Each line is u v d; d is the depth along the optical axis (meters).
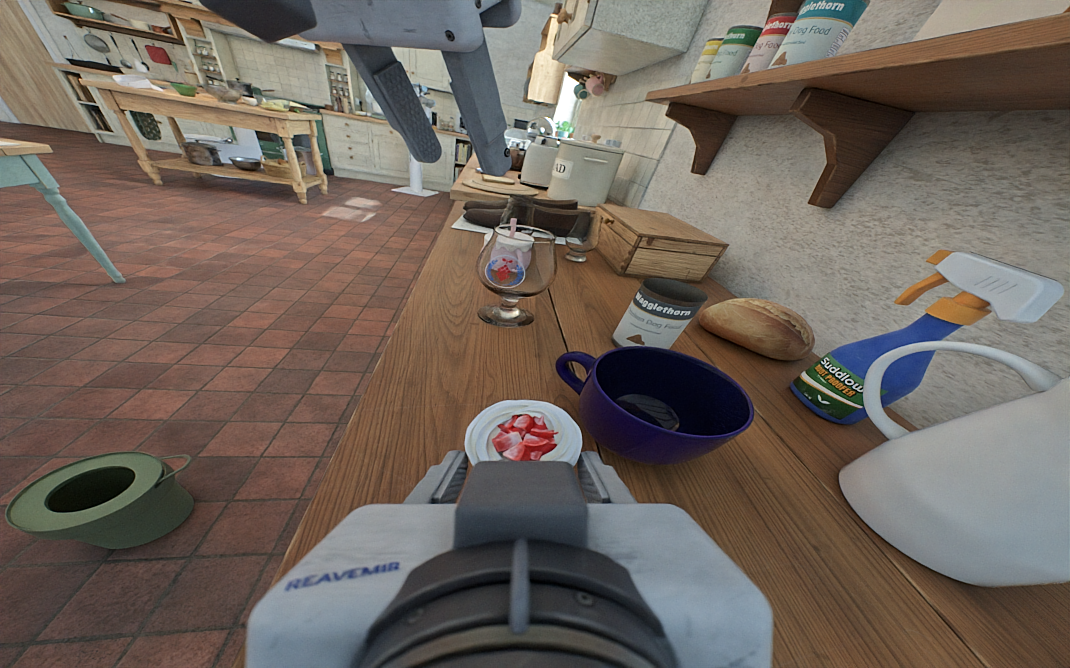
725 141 0.824
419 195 4.515
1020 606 0.234
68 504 0.772
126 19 3.703
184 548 0.826
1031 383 0.219
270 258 2.233
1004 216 0.369
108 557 0.788
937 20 0.350
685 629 0.074
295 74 4.254
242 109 2.740
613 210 0.781
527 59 4.338
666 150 1.096
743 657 0.075
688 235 0.671
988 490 0.212
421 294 0.484
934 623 0.216
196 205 2.856
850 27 0.465
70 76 3.753
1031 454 0.201
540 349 0.412
